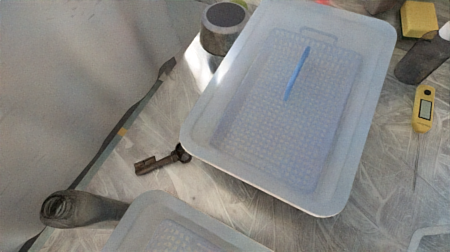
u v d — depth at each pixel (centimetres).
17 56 36.4
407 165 43.7
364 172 43.7
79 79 47.7
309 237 39.8
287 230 40.5
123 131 151.5
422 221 39.7
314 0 63.3
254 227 41.0
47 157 47.9
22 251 55.3
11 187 44.3
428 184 42.1
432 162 43.6
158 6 57.2
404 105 48.8
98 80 52.0
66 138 49.6
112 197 44.7
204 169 45.9
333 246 39.0
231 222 41.6
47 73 41.5
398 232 39.3
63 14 39.4
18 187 45.5
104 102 56.0
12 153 41.7
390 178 42.9
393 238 38.9
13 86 37.4
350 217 40.7
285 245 39.5
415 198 41.3
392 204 41.1
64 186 55.3
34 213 50.0
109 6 45.3
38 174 48.0
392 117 47.9
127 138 49.7
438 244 38.2
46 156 47.6
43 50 39.5
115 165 47.4
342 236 39.5
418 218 39.9
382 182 42.7
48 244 42.0
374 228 39.7
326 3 62.5
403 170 43.4
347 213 41.0
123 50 52.8
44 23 38.1
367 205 41.3
